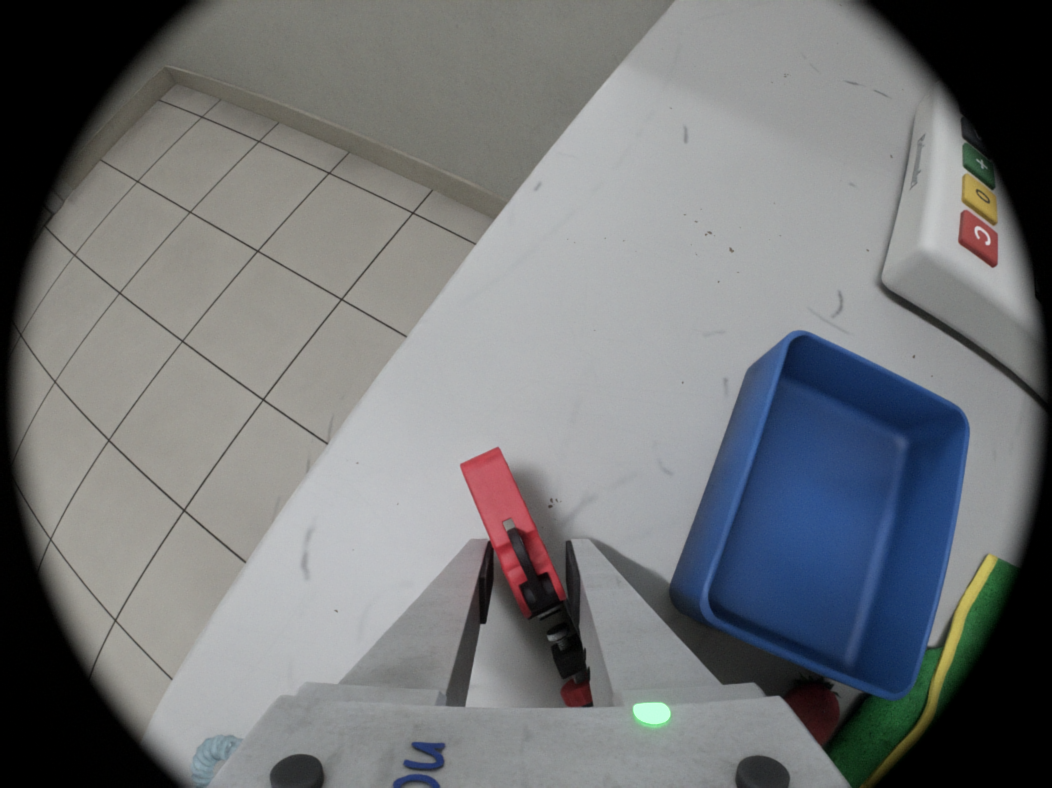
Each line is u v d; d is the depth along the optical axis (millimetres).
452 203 1176
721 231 238
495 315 222
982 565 178
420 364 214
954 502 154
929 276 196
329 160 1231
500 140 915
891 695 133
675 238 236
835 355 176
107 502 930
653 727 55
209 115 1313
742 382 205
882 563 179
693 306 224
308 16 848
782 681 170
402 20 757
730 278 229
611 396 209
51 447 969
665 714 57
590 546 163
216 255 1135
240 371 1030
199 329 1066
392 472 198
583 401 208
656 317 222
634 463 199
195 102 1339
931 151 213
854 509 189
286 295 1093
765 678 171
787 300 225
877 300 225
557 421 205
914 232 199
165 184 1223
